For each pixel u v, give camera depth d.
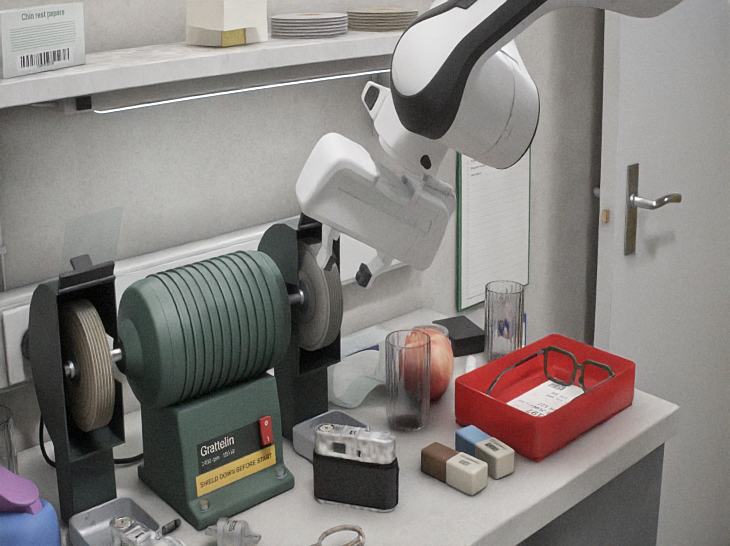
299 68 1.315
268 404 1.191
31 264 1.261
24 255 1.252
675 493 2.301
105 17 1.283
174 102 1.379
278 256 1.261
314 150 1.092
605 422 1.351
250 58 1.222
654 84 1.954
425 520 1.131
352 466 1.146
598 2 0.878
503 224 1.918
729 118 2.215
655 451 1.400
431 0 1.703
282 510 1.155
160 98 1.175
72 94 1.061
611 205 1.919
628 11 0.887
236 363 1.147
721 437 2.444
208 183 1.441
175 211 1.408
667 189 2.050
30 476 1.220
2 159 1.211
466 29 0.911
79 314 1.033
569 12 1.985
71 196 1.289
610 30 1.858
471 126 0.960
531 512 1.159
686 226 2.134
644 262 2.025
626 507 1.365
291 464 1.260
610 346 1.978
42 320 1.050
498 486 1.199
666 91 1.992
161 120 1.369
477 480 1.179
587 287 2.176
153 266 1.352
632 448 1.309
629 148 1.920
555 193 2.039
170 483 1.148
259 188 1.508
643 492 1.394
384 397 1.445
